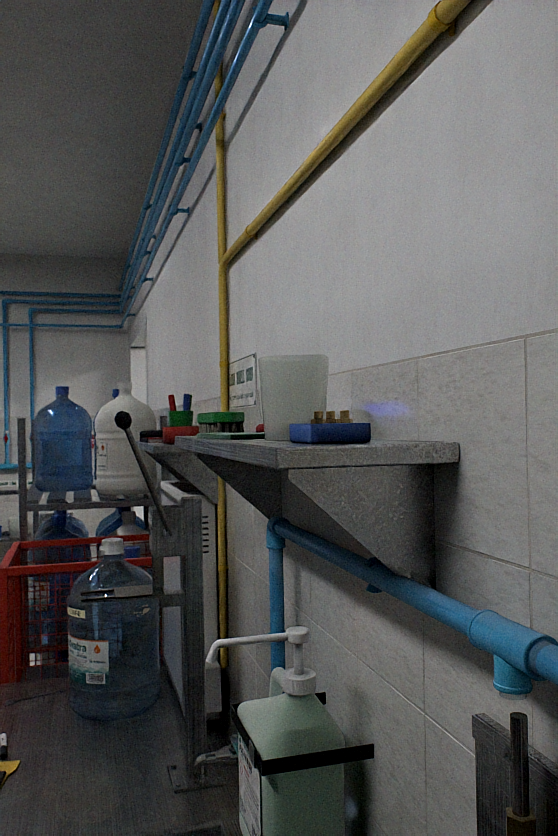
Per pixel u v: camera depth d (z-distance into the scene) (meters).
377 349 0.938
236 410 1.768
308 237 1.206
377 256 0.933
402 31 0.851
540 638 0.540
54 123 2.984
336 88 1.066
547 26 0.592
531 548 0.624
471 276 0.713
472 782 0.725
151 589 1.643
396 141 0.872
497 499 0.673
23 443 2.894
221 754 1.234
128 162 3.444
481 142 0.691
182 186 2.169
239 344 1.729
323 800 0.954
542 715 0.613
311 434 0.756
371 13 0.938
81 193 3.891
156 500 1.565
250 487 1.372
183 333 2.624
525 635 0.550
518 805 0.575
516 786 0.576
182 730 1.925
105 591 1.646
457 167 0.735
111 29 2.283
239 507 1.755
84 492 3.217
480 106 0.692
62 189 3.819
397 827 0.901
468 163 0.714
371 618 0.970
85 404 5.336
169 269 2.979
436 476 0.787
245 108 1.626
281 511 1.389
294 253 1.284
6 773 1.695
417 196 0.821
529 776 0.594
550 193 0.592
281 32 1.339
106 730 1.934
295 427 0.808
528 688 0.567
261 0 1.226
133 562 2.440
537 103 0.607
